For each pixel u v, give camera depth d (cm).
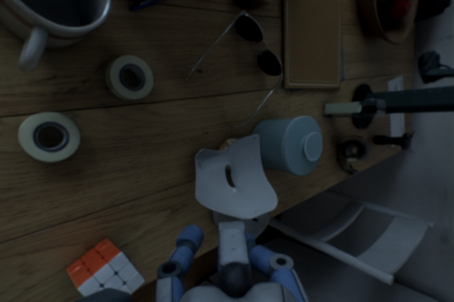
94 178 36.8
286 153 47.1
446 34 95.1
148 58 40.0
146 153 40.9
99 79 36.2
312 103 65.6
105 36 36.2
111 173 38.1
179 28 42.6
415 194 111.9
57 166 34.1
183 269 25.5
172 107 42.9
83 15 33.1
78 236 36.2
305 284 128.2
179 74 43.2
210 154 46.5
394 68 91.7
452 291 111.3
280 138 48.1
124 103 38.4
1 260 31.8
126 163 39.2
